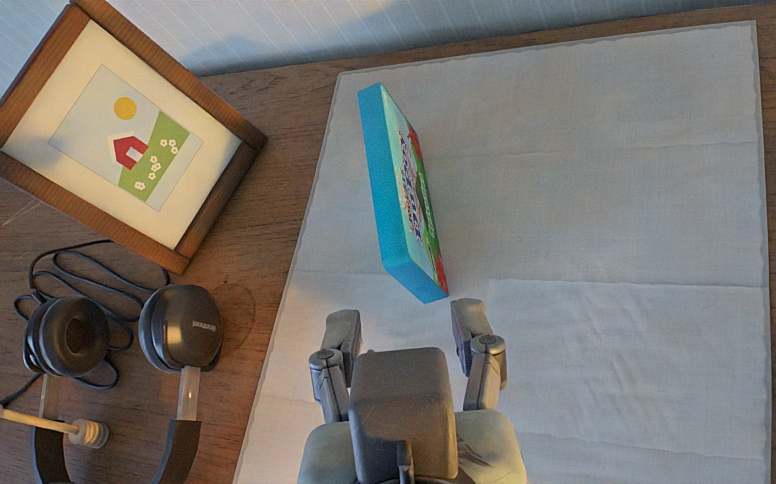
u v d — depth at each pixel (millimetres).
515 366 437
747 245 409
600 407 406
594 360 418
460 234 495
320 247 545
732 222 418
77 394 591
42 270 682
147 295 605
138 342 586
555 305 443
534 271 459
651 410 393
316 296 526
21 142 483
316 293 528
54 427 517
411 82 578
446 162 526
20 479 579
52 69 479
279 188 592
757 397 372
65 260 673
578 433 405
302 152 599
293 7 611
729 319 396
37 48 475
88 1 484
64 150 506
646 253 432
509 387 433
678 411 387
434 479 147
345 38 638
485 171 508
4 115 464
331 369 223
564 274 449
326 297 522
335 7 600
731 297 400
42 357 541
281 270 553
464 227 496
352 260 526
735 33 469
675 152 451
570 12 553
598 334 424
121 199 546
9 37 745
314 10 609
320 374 227
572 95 504
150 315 499
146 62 529
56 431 556
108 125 524
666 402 392
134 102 534
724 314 398
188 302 506
